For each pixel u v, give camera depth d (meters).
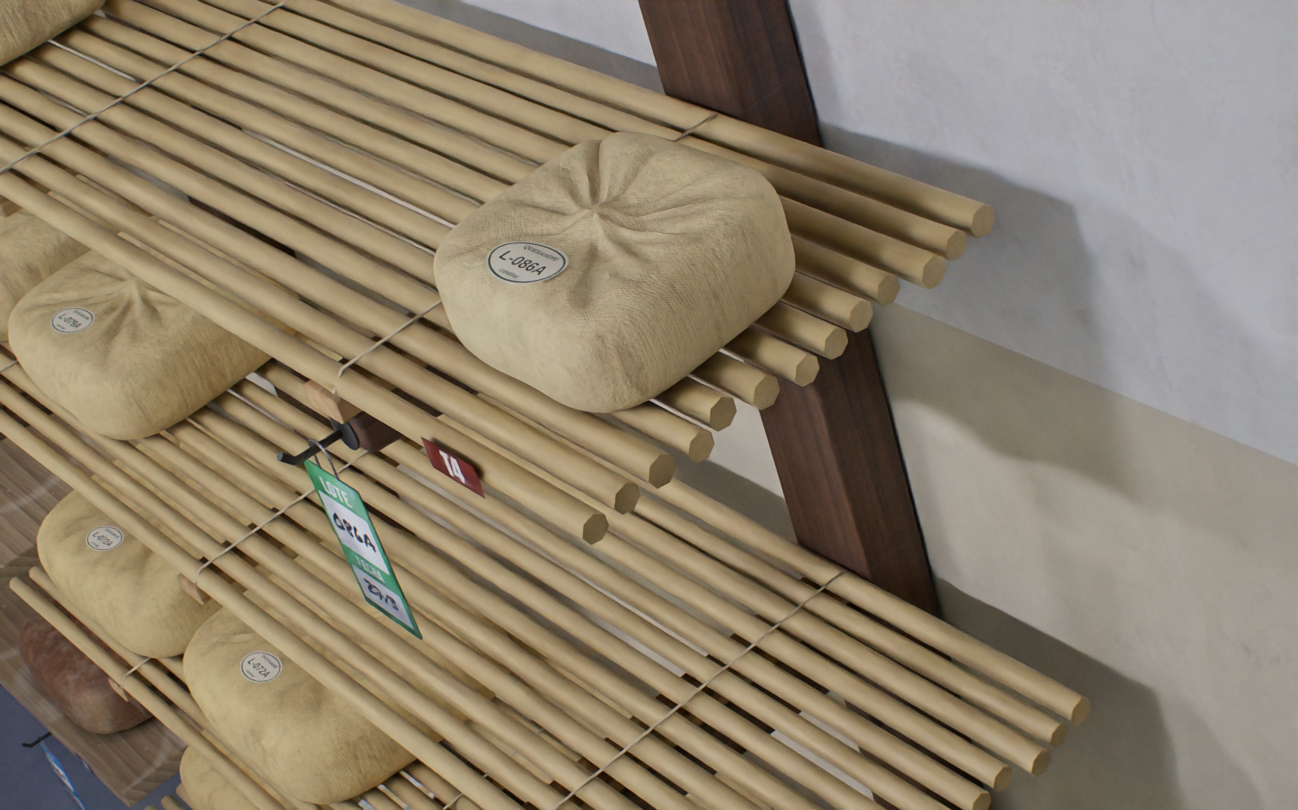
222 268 1.117
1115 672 1.222
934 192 0.995
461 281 0.944
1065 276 1.052
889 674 1.210
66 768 2.961
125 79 1.330
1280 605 1.069
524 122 1.163
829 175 1.040
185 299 1.111
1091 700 1.260
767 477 1.415
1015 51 0.986
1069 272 1.047
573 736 1.239
